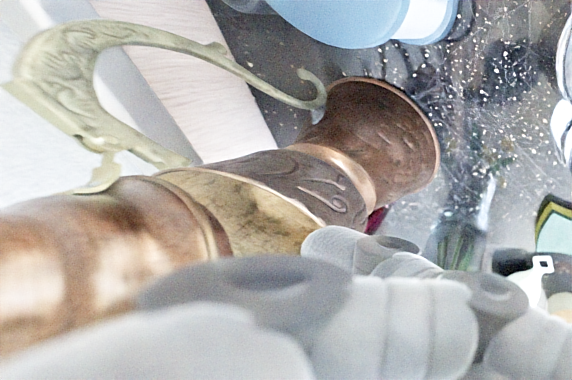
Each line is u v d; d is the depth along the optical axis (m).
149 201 0.086
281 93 0.162
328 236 0.097
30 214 0.071
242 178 0.111
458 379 0.054
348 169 0.177
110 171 0.091
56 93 0.084
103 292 0.070
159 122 0.151
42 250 0.067
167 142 0.156
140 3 0.163
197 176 0.129
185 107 0.191
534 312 0.058
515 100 0.245
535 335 0.053
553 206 0.315
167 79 0.179
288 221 0.186
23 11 0.108
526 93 0.241
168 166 0.107
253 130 0.244
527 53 0.221
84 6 0.121
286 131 0.257
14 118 0.115
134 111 0.141
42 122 0.122
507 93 0.241
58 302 0.066
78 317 0.067
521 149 0.277
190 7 0.188
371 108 0.208
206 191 0.140
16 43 0.114
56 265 0.067
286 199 0.118
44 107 0.082
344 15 0.107
